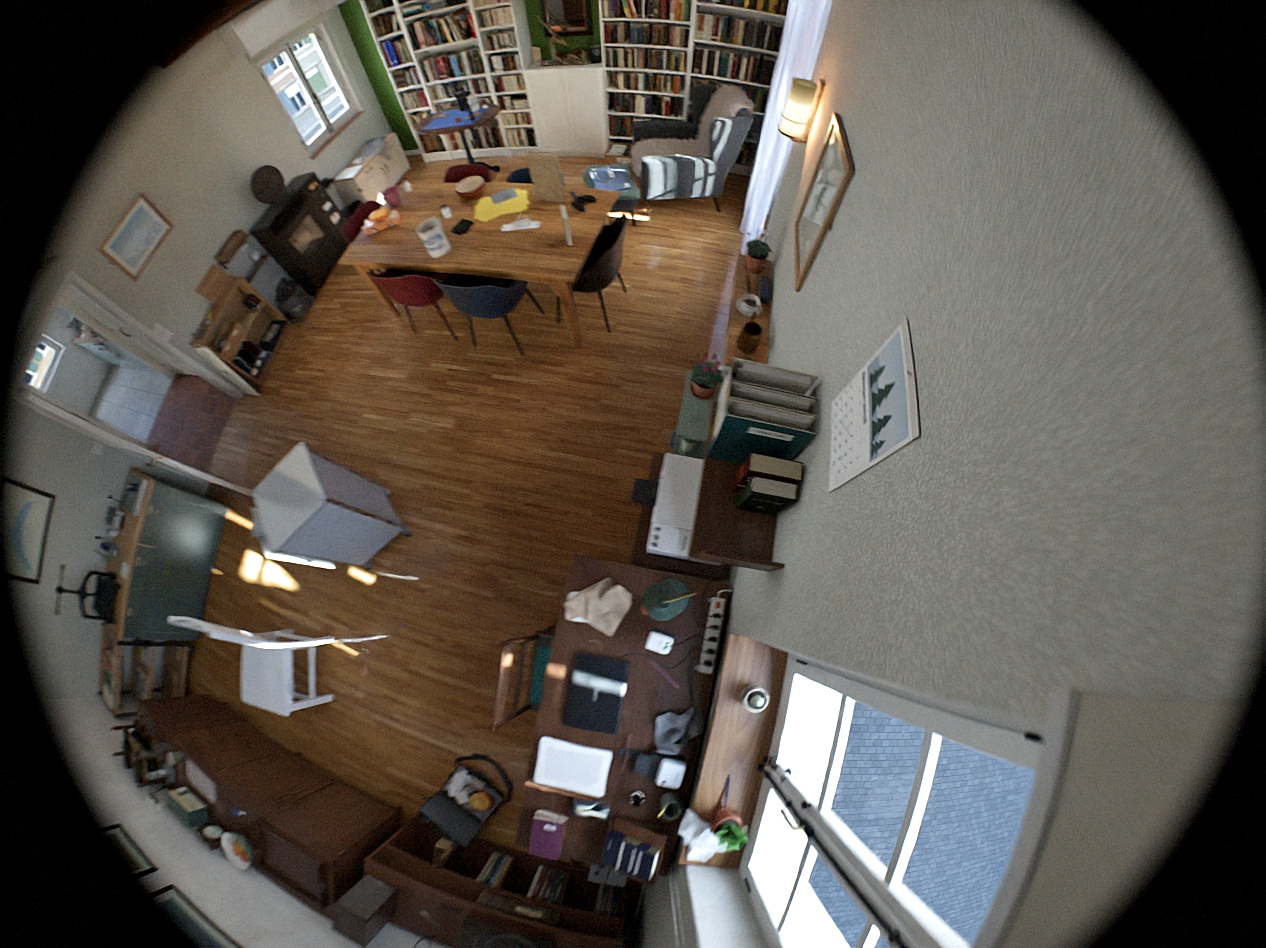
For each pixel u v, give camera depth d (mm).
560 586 2399
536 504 2544
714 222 3306
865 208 819
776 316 1799
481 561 2434
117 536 1539
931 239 533
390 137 3179
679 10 2015
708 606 1666
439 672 2226
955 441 460
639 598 1675
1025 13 174
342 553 2058
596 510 2536
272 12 1103
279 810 1275
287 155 2313
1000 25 229
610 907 1534
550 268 2166
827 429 965
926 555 486
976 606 365
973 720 484
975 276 422
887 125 664
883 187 713
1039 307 307
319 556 1901
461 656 2261
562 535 2489
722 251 3190
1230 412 98
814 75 1334
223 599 2272
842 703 941
